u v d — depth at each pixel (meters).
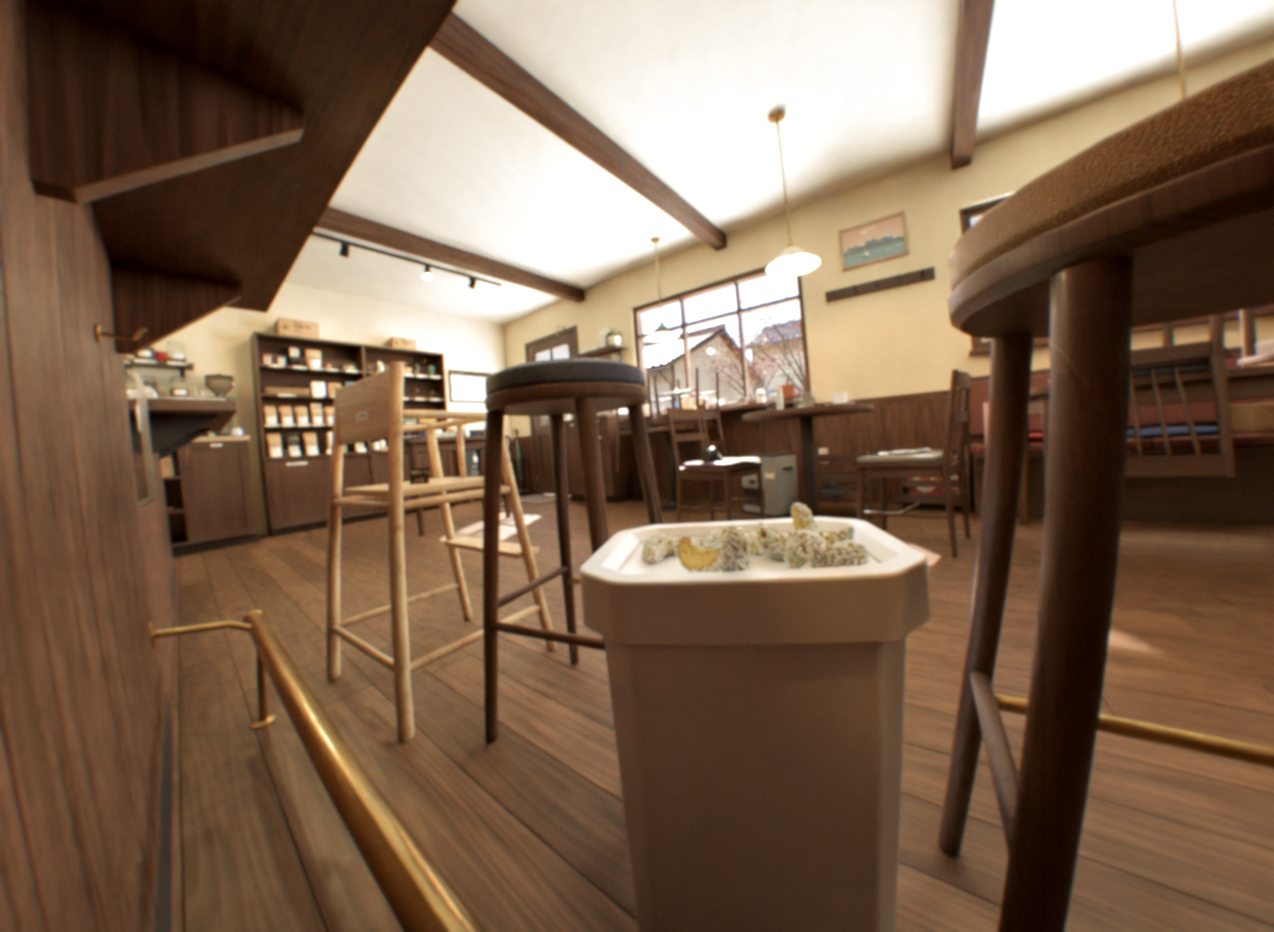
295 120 0.402
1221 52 1.709
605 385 0.678
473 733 0.772
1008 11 1.537
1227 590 1.040
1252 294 0.259
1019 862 0.209
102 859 0.245
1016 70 1.827
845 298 2.936
